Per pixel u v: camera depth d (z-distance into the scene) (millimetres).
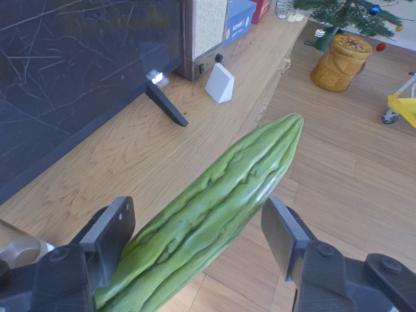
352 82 1634
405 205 995
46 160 265
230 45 662
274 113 1295
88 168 344
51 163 274
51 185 319
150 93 393
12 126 213
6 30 178
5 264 60
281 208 97
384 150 1208
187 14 395
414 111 1292
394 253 848
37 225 283
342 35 1436
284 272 83
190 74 497
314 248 70
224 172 95
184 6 388
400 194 1031
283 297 712
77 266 60
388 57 1989
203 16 421
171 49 403
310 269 62
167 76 523
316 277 59
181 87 502
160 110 446
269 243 102
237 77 556
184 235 86
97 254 72
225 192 89
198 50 468
